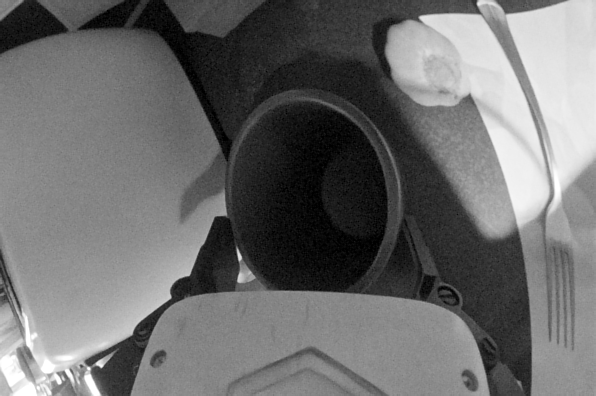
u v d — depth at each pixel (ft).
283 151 0.421
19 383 10.240
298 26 0.355
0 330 1.173
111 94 0.436
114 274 0.494
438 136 0.333
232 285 0.452
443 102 0.247
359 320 0.215
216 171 0.618
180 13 0.360
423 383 0.180
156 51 0.491
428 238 0.456
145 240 0.522
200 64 0.554
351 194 0.514
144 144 0.496
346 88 0.397
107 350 0.715
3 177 0.341
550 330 0.275
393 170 0.245
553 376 0.333
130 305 0.547
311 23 0.333
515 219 0.295
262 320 0.237
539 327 0.334
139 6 0.471
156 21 0.511
